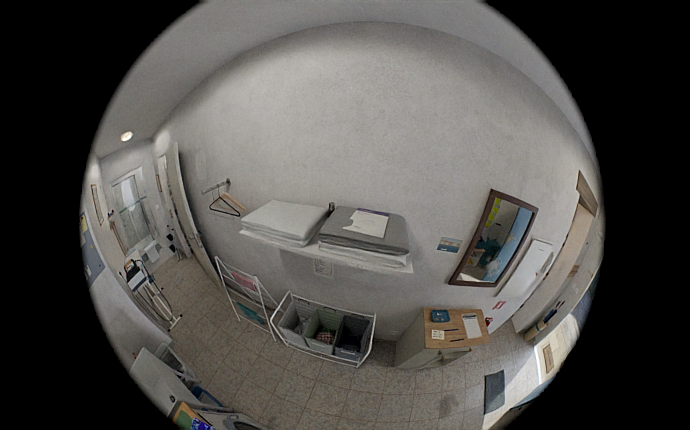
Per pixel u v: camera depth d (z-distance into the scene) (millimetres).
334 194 788
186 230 1432
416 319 1056
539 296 803
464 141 501
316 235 706
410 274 524
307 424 546
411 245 804
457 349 686
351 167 703
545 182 362
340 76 509
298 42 428
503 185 507
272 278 1320
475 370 816
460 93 401
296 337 1067
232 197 999
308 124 652
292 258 1098
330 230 562
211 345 1033
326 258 588
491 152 470
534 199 441
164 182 1466
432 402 661
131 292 464
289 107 626
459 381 778
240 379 819
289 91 584
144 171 1166
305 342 1119
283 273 1224
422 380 936
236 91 614
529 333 735
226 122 729
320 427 531
